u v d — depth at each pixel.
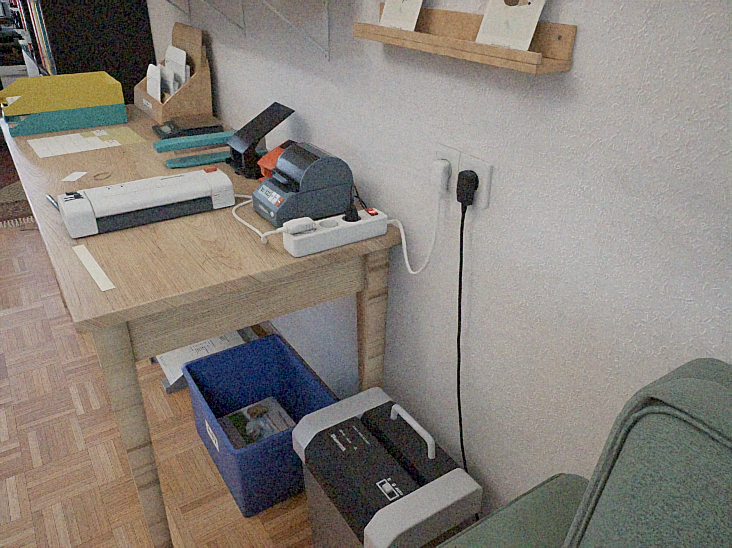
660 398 0.502
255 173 1.452
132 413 1.062
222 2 1.770
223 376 1.708
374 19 1.148
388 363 1.470
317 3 1.312
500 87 0.917
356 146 1.330
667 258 0.753
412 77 1.095
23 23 3.220
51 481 1.562
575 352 0.929
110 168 1.547
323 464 1.148
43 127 1.832
